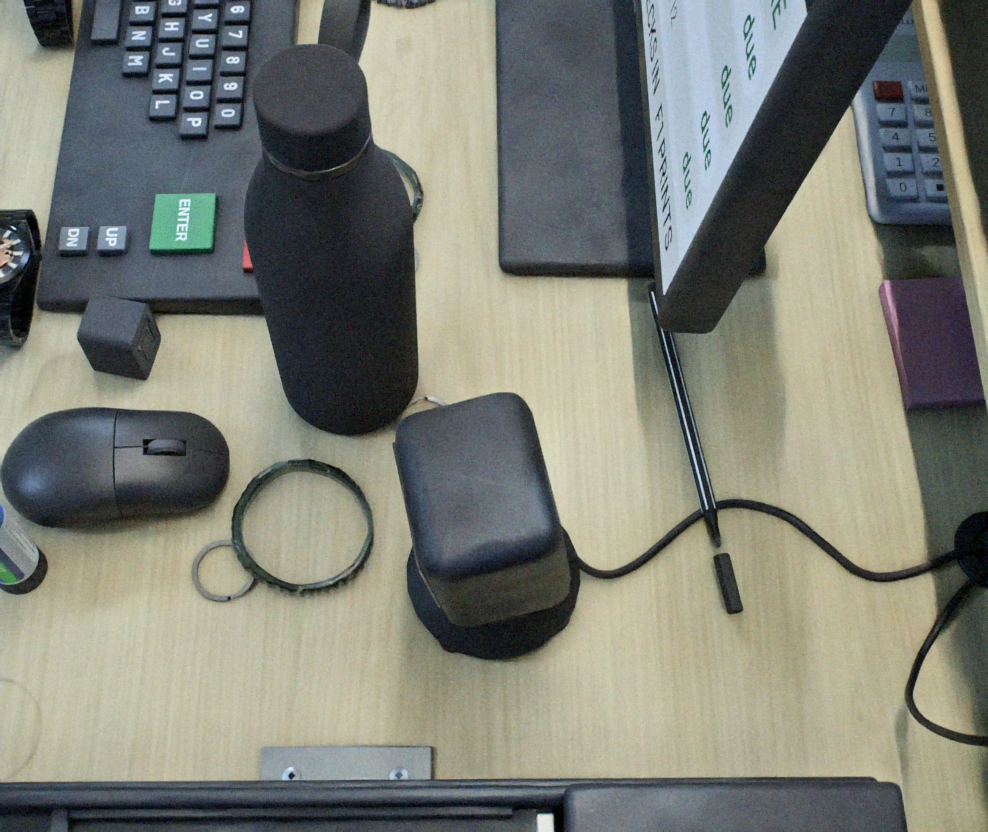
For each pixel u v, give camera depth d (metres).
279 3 0.796
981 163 0.587
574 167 0.760
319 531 0.675
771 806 0.438
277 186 0.522
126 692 0.636
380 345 0.614
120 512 0.654
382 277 0.564
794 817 0.436
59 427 0.656
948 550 0.683
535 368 0.719
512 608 0.583
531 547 0.525
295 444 0.695
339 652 0.648
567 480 0.692
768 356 0.728
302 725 0.633
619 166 0.761
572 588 0.653
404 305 0.605
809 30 0.435
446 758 0.629
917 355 0.720
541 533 0.525
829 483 0.697
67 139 0.756
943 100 0.602
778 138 0.479
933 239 0.765
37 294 0.713
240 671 0.643
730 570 0.662
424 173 0.771
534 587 0.562
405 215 0.560
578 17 0.807
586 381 0.717
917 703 0.649
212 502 0.679
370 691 0.641
